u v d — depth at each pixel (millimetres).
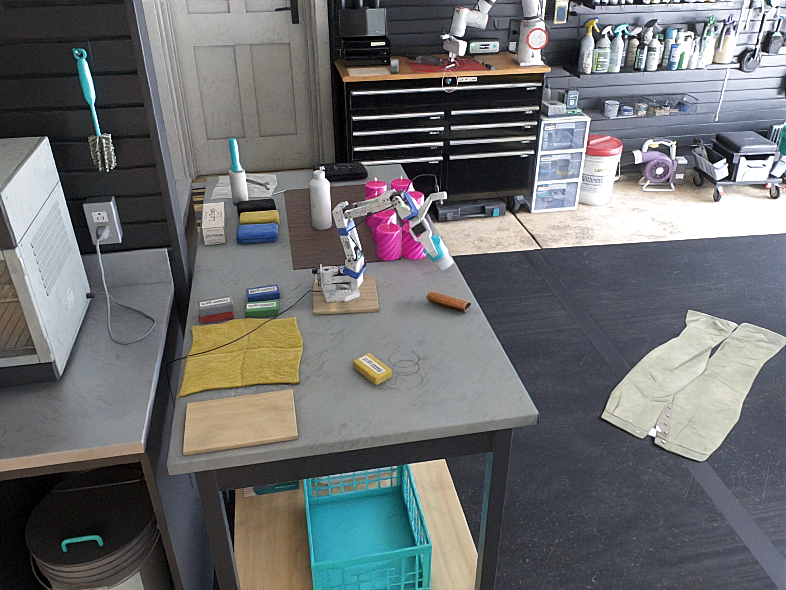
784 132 4543
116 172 1657
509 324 3234
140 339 1580
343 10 3819
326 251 2006
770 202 4501
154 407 1451
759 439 2558
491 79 3807
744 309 3349
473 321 1686
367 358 1515
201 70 4076
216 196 2369
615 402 2734
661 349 3048
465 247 3937
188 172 4283
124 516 1656
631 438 2563
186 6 3872
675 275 3643
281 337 1619
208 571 1962
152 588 1739
